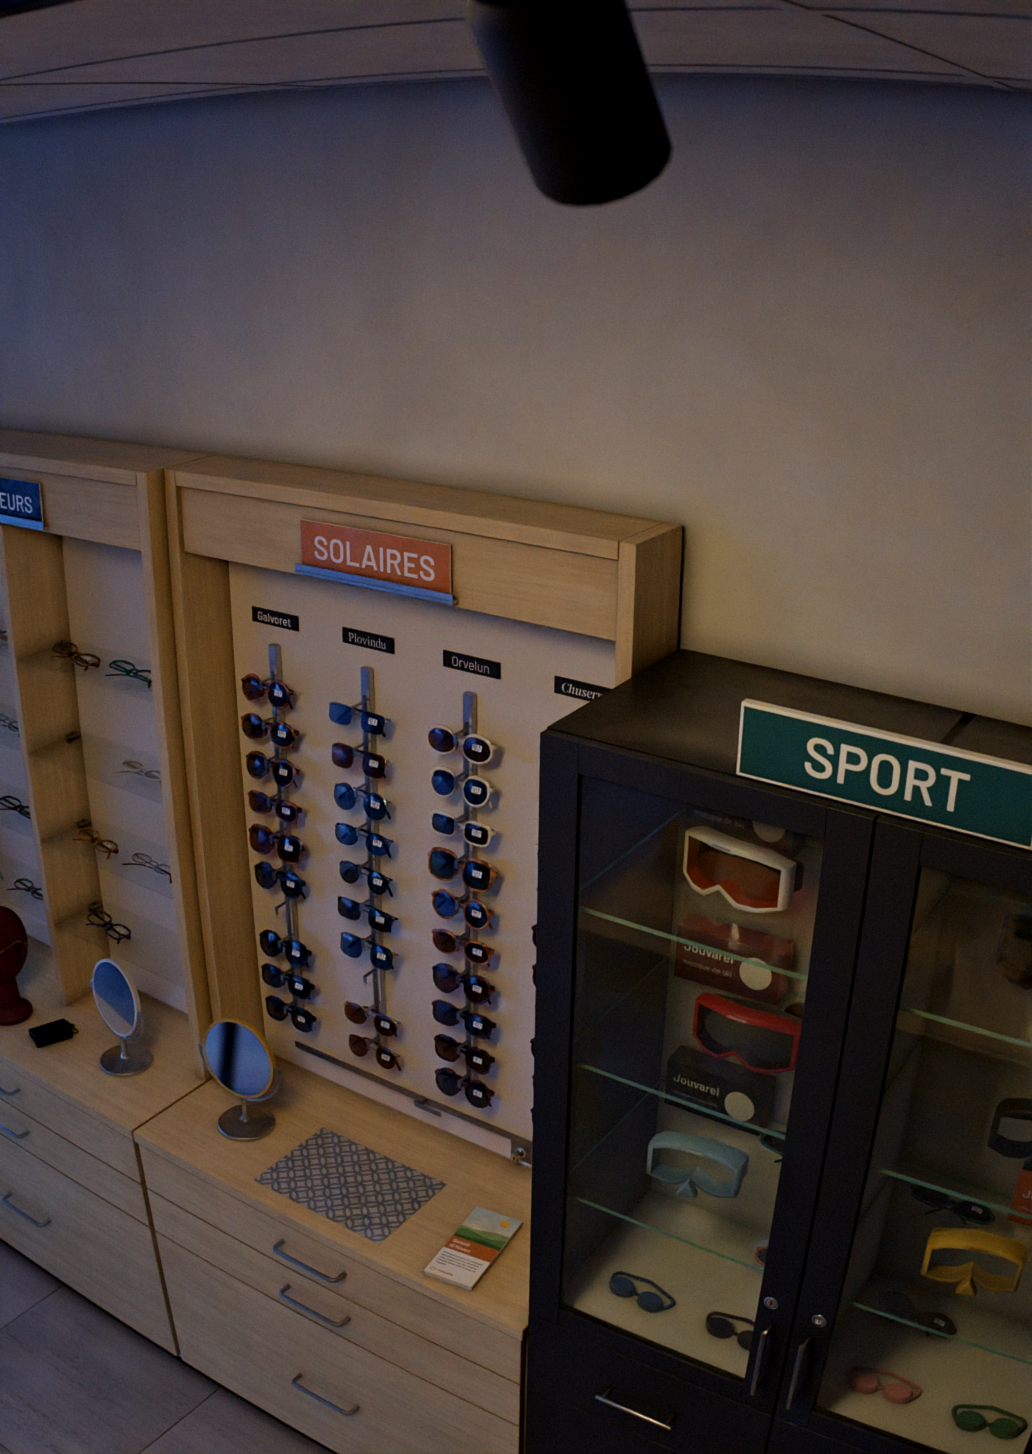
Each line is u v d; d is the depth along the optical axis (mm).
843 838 1719
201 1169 2781
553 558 2169
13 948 3178
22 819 3452
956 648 2003
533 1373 2411
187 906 2903
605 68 588
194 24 1249
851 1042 1805
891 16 1096
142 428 2804
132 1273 3142
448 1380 2568
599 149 623
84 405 2884
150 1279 3100
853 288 1911
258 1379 2988
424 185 2248
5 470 2804
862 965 1760
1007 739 1917
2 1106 3222
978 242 1785
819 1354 2012
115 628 2997
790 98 1860
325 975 2968
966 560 1951
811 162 1878
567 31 565
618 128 617
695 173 1983
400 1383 2665
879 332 1912
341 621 2617
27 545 2929
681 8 1153
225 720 2833
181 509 2597
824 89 1827
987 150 1730
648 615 2148
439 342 2336
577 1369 2339
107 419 2856
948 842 1639
